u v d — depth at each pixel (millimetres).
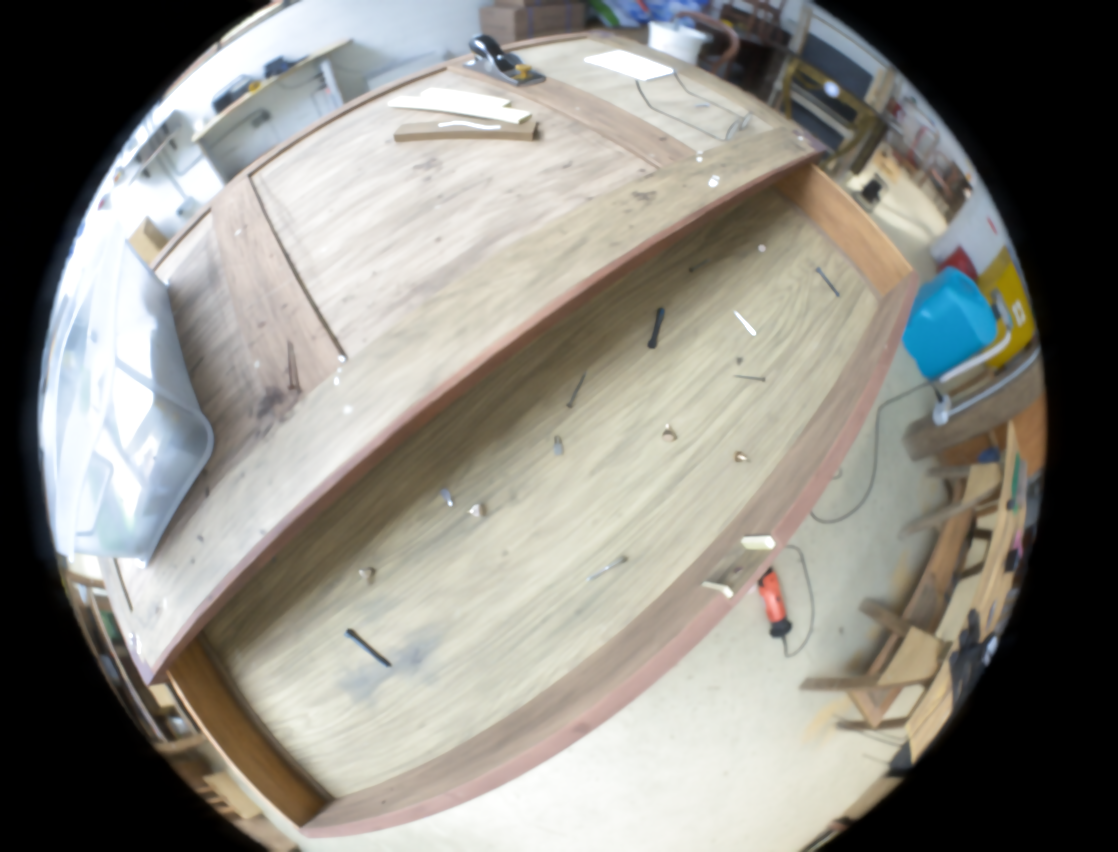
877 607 957
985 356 848
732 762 916
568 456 386
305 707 300
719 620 252
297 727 290
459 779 222
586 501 374
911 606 813
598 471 382
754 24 1359
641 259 318
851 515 1178
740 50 1762
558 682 321
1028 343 686
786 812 760
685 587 318
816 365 422
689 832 800
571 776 929
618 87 415
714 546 349
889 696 701
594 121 367
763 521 301
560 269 297
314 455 253
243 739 237
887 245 391
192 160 1114
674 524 369
